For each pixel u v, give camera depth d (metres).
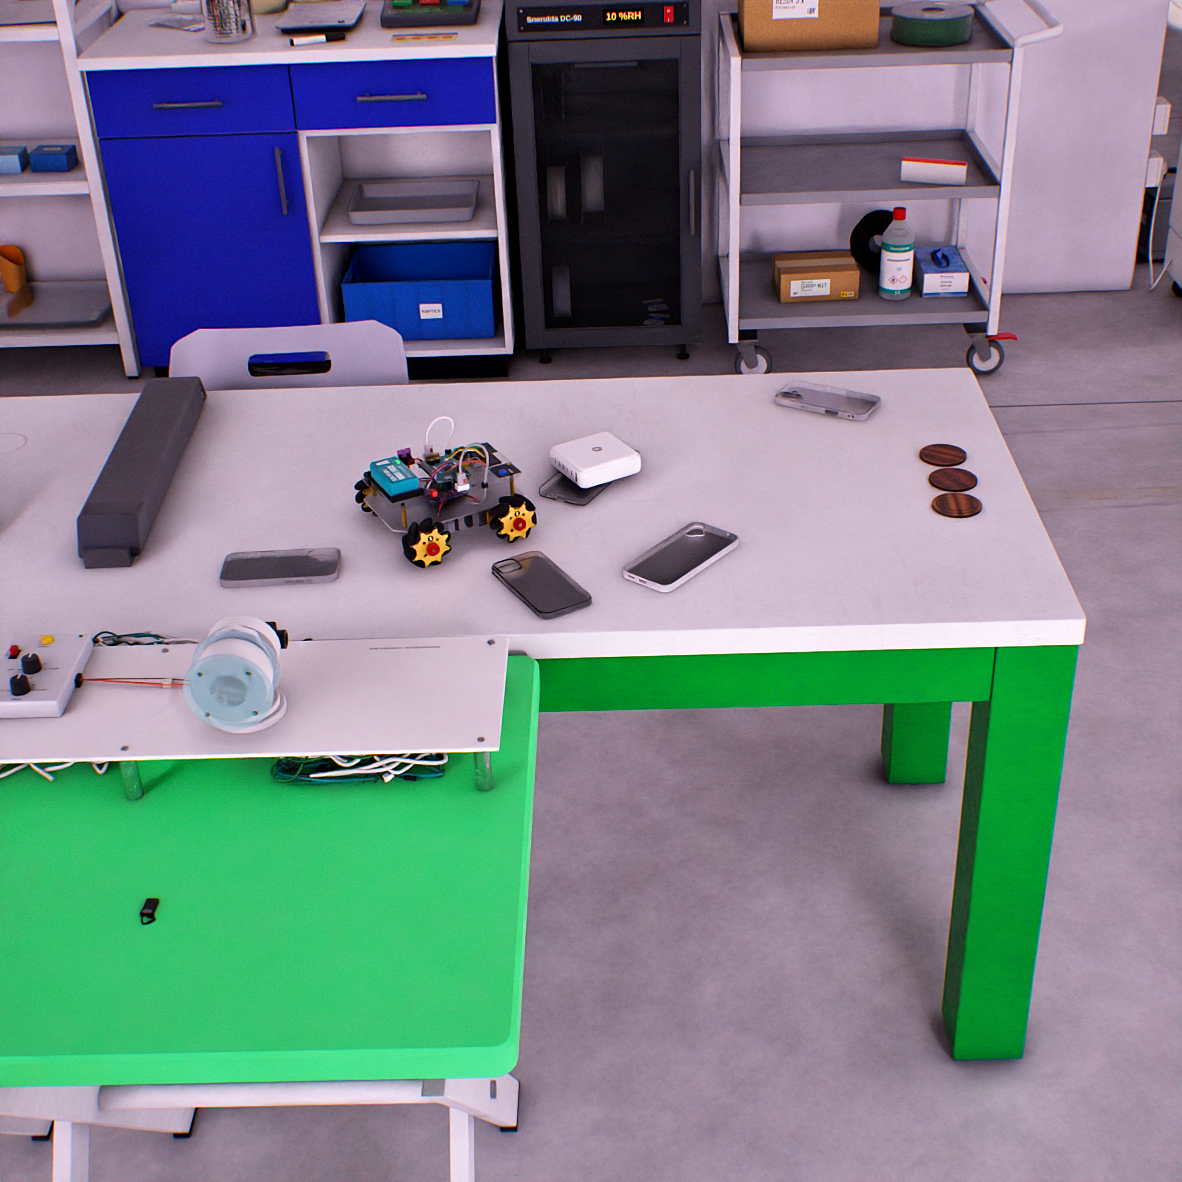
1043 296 4.905
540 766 3.053
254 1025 1.517
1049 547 2.156
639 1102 2.373
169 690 1.875
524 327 4.850
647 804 2.947
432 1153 2.309
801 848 2.830
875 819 2.889
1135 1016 2.477
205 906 1.657
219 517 2.311
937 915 2.678
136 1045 1.501
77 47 4.180
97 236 4.864
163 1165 2.309
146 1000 1.549
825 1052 2.440
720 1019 2.503
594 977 2.588
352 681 1.877
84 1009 1.542
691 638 2.025
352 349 2.770
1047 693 2.068
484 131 4.668
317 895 1.664
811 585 2.098
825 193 4.158
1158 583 3.515
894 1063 2.417
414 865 1.698
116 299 4.509
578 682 2.068
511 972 1.562
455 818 1.760
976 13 4.355
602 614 2.058
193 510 2.331
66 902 1.670
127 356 4.595
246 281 4.364
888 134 4.575
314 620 2.071
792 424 2.494
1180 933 2.622
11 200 4.811
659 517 2.264
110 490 2.265
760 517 2.253
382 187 4.563
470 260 4.722
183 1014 1.532
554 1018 2.517
